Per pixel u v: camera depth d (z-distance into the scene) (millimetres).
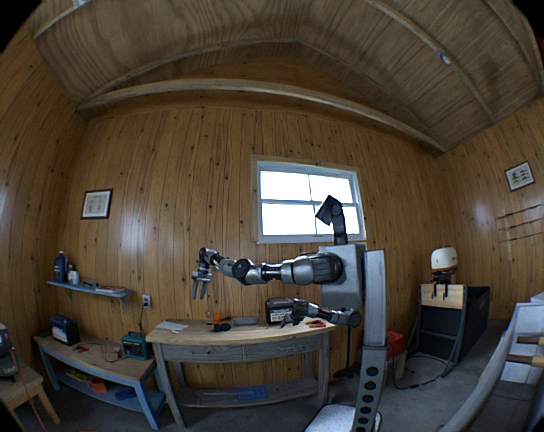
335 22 1430
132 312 1167
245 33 1523
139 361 885
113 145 1357
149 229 1344
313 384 1169
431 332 1398
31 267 610
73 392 472
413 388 948
